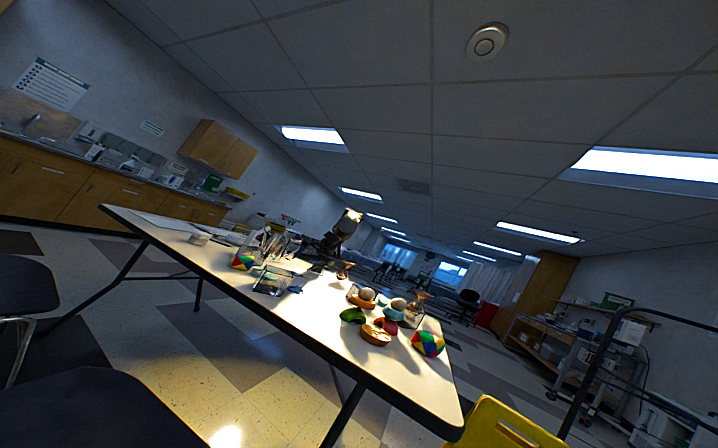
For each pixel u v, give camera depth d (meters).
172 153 2.744
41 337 0.839
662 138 1.330
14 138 1.508
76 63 1.895
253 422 0.803
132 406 0.394
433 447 0.989
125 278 0.985
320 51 1.587
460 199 3.387
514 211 3.120
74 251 1.627
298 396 1.004
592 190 2.049
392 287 6.486
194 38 1.921
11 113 1.761
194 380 0.891
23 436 0.302
